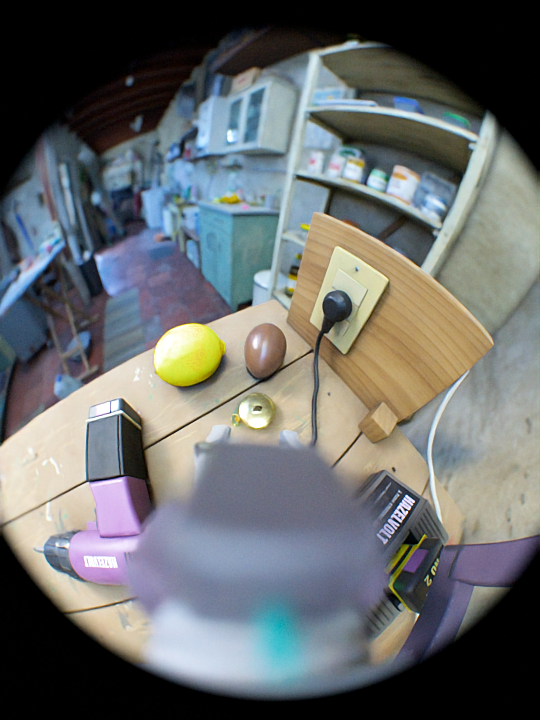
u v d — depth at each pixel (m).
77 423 0.154
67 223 1.109
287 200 0.699
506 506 0.082
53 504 0.078
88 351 1.089
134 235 2.941
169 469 0.164
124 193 3.104
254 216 1.058
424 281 0.127
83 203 1.519
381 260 0.154
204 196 1.949
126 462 0.122
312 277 0.241
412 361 0.169
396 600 0.059
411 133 0.230
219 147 1.107
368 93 0.254
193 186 1.869
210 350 0.202
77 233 1.797
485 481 0.162
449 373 0.134
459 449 0.311
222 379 0.245
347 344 0.233
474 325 0.099
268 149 0.761
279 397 0.243
